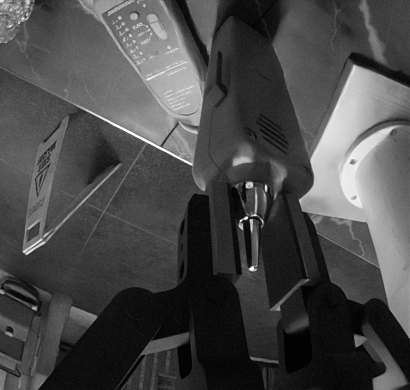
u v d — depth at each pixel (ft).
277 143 0.371
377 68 0.806
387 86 0.787
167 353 11.354
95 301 9.393
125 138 4.713
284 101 0.494
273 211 0.366
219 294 0.232
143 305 0.208
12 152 4.998
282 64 0.846
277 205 0.358
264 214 0.325
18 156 5.065
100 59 0.857
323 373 0.204
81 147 4.873
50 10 0.722
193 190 5.433
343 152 0.985
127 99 0.961
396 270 0.673
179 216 5.949
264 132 0.370
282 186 0.364
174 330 0.222
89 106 0.982
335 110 0.876
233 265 0.265
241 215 0.325
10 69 0.861
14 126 4.569
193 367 0.200
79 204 4.124
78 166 5.180
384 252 0.750
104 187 5.515
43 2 0.698
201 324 0.215
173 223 6.111
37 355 10.210
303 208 1.191
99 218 6.174
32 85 4.012
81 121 4.502
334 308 0.254
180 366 0.243
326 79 0.863
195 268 0.268
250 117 0.369
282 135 0.402
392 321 0.255
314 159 1.017
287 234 0.321
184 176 5.214
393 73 0.806
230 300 0.236
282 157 0.356
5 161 5.169
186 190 5.444
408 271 0.627
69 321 11.553
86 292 8.948
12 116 4.417
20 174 5.403
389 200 0.780
